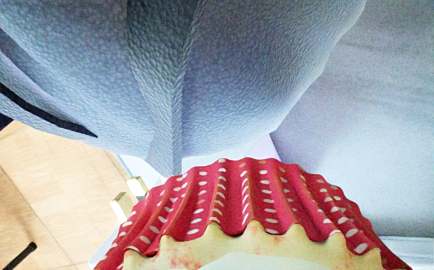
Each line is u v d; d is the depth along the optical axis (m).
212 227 0.105
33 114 0.207
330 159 0.381
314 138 0.379
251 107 0.227
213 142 0.238
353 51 0.339
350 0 0.246
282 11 0.217
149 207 0.136
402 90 0.338
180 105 0.199
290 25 0.224
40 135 1.805
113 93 0.200
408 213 0.376
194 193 0.129
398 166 0.362
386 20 0.322
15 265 2.050
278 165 0.139
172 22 0.180
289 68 0.237
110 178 1.763
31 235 2.086
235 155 0.375
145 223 0.129
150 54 0.187
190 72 0.203
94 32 0.186
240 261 0.103
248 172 0.133
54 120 0.213
